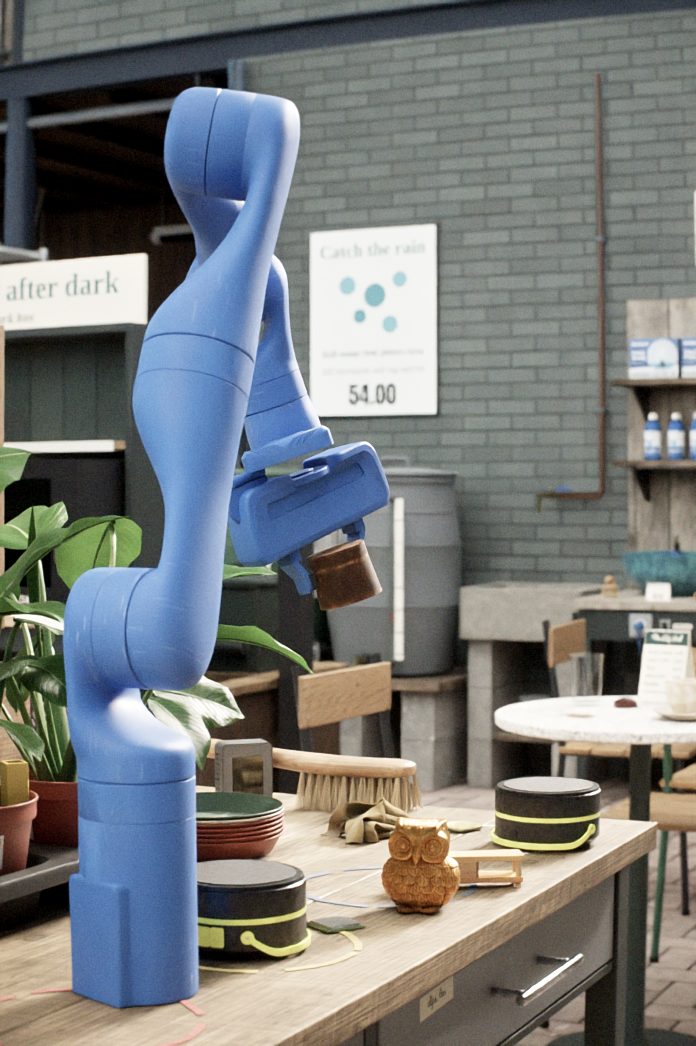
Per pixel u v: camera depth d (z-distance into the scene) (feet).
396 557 23.165
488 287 24.621
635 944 11.841
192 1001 4.417
